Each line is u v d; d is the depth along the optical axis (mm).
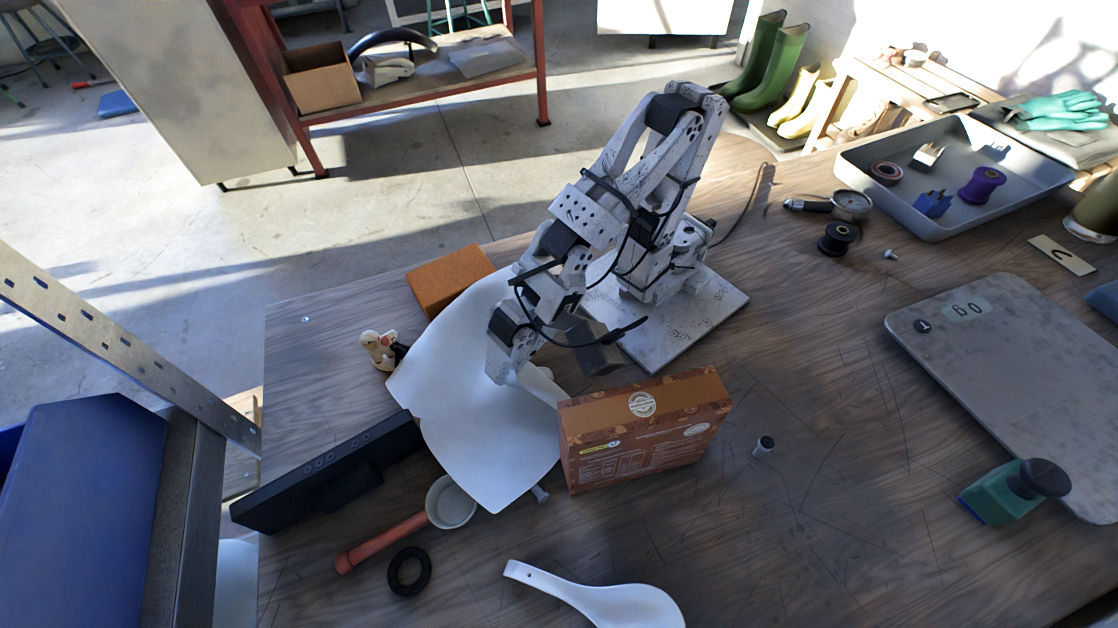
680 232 525
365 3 3540
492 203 2021
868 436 456
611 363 361
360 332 557
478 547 407
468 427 459
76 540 317
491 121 2434
